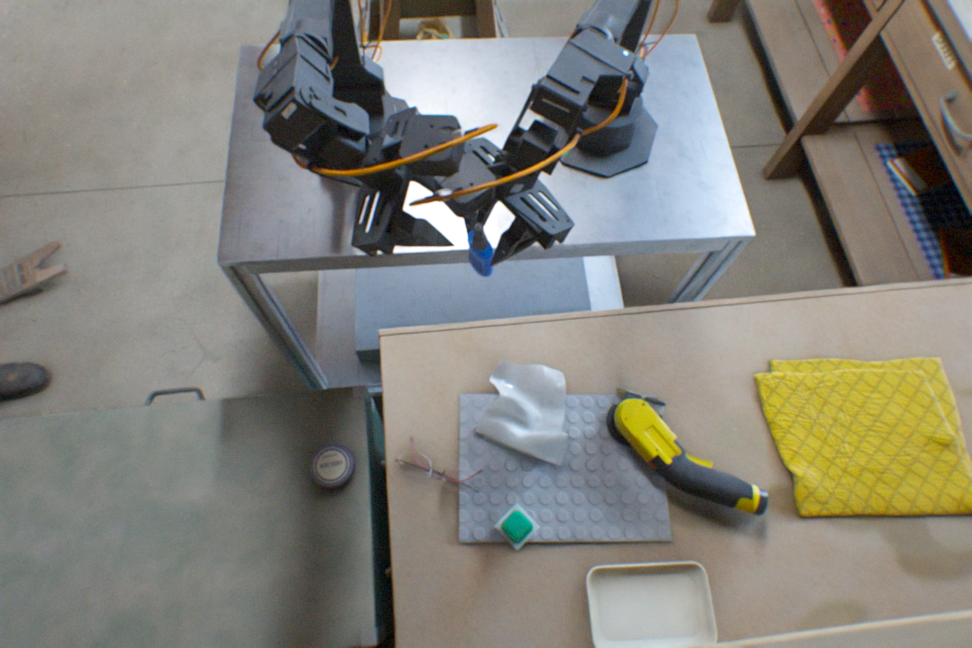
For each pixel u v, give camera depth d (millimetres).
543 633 860
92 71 2373
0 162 2188
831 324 1074
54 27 2455
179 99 2337
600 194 1120
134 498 1246
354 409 1340
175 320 1976
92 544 1208
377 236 580
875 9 1697
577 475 946
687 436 983
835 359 1041
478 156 702
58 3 2508
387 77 1210
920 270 1881
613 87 631
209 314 1990
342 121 547
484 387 1001
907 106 2148
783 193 2283
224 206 1076
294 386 1906
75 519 1225
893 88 2179
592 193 1121
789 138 2130
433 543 902
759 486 955
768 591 895
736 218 1113
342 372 1776
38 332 1940
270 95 553
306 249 1049
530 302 1780
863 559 919
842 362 1040
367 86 1018
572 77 594
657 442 927
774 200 2268
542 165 561
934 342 1069
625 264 2131
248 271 1073
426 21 2046
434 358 1017
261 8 2547
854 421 995
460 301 1772
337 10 863
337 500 1262
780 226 2223
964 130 1449
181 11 2521
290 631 1163
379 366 1788
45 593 1171
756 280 2129
